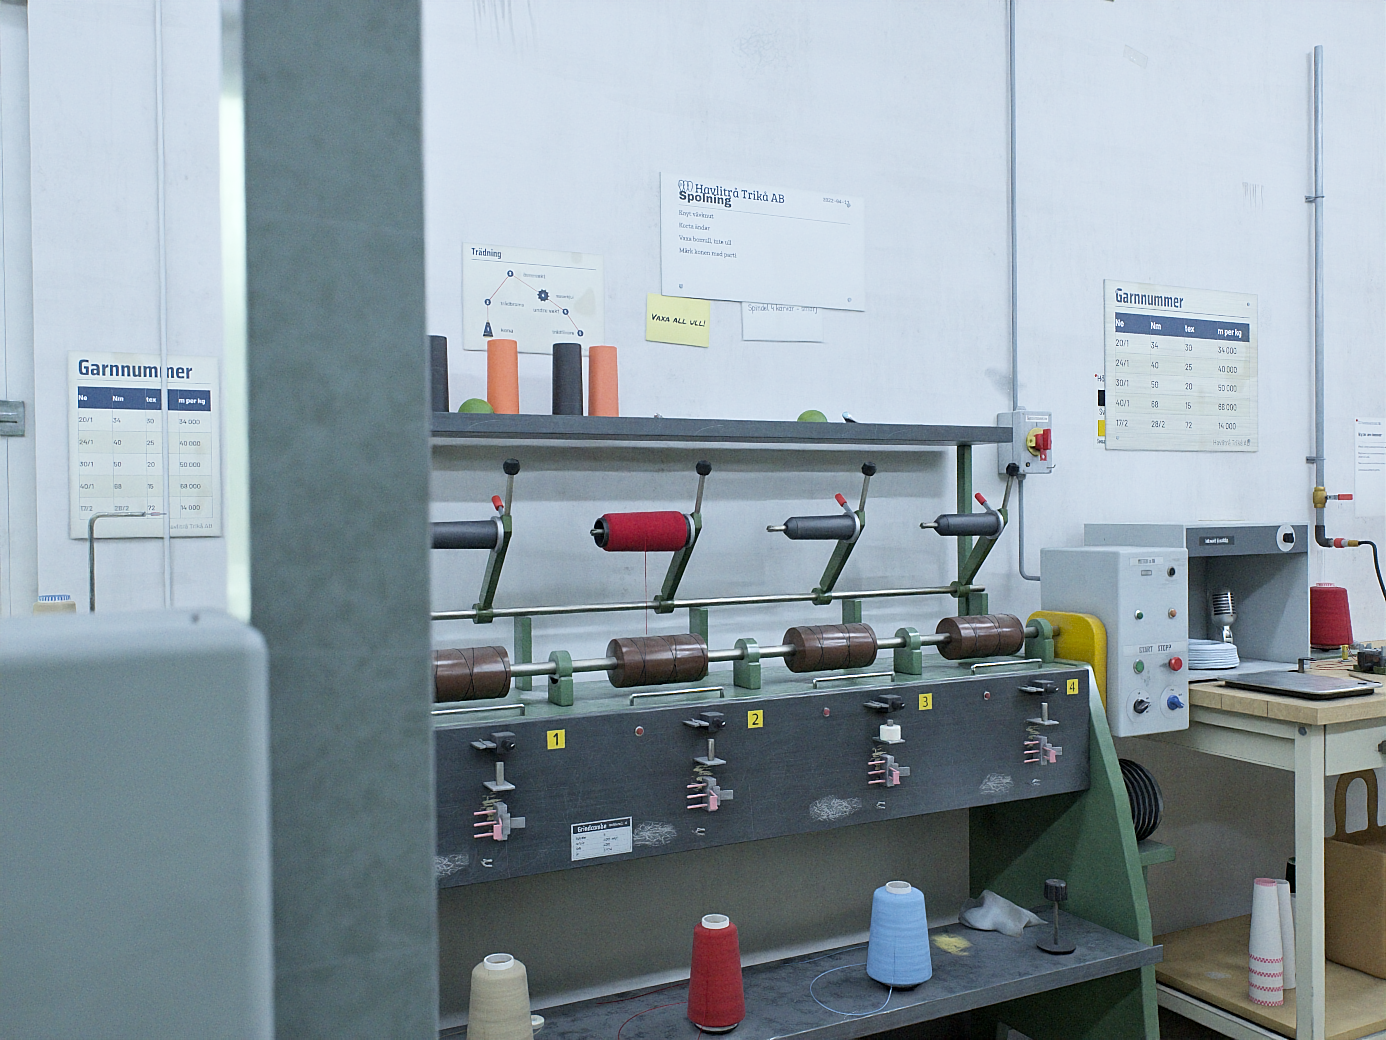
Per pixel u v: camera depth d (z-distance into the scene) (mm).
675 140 2598
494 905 2428
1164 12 3254
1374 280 3661
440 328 2370
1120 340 3182
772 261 2703
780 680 2431
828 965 2343
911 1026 2883
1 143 2092
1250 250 3413
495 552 2180
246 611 298
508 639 2437
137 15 2123
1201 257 3324
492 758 1973
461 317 2389
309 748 300
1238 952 3064
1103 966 2328
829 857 2789
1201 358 3320
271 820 296
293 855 299
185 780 239
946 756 2393
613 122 2533
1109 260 3170
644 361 2569
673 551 2344
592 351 2388
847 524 2499
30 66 2050
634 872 2567
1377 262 3666
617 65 2536
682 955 2620
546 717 2030
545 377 2469
